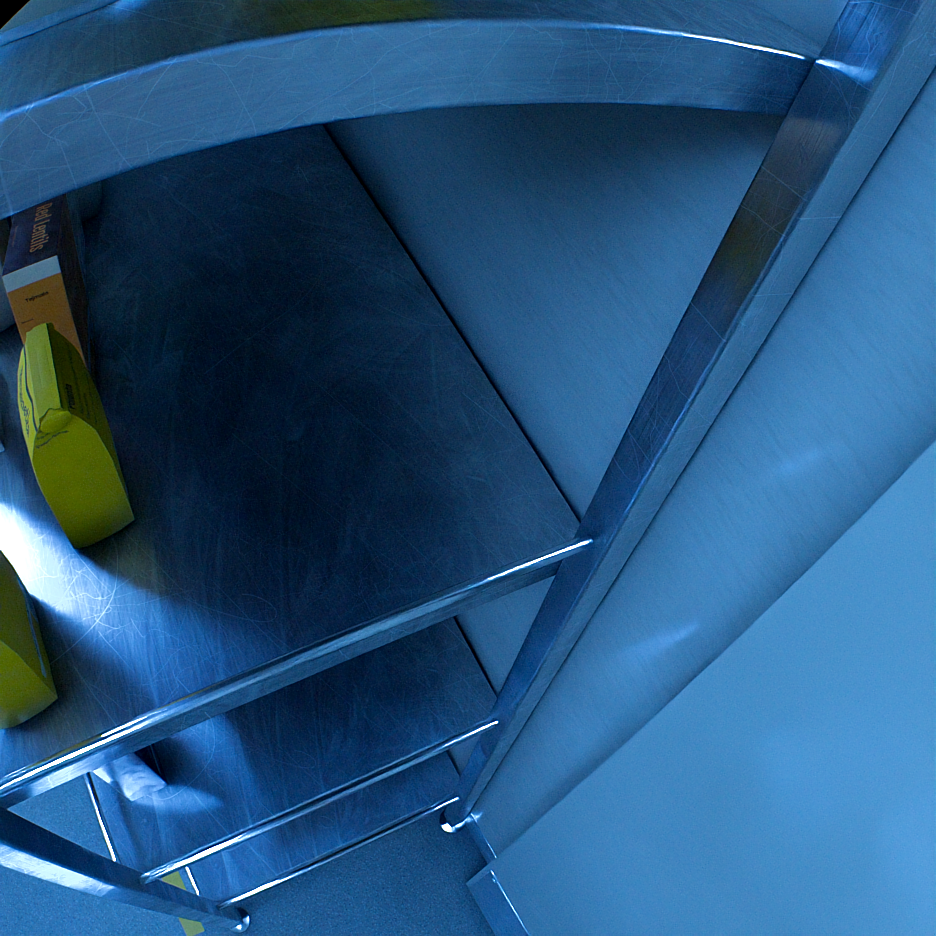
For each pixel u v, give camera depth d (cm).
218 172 63.6
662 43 18.0
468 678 87.6
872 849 31.7
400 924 125.6
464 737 79.2
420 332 59.3
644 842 53.6
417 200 59.4
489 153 46.9
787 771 35.5
